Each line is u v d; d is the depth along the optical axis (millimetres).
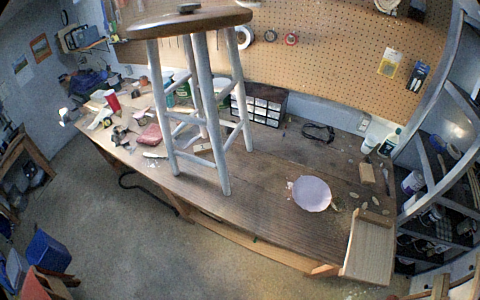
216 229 1263
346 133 951
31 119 1512
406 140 769
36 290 373
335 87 818
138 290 1060
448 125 587
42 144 1789
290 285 1133
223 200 687
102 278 1067
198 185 734
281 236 587
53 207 1456
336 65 741
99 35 1320
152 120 1049
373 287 1020
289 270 1214
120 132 957
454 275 482
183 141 900
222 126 992
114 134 962
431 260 708
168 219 1509
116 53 1376
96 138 951
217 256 1302
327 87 839
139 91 1258
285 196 696
